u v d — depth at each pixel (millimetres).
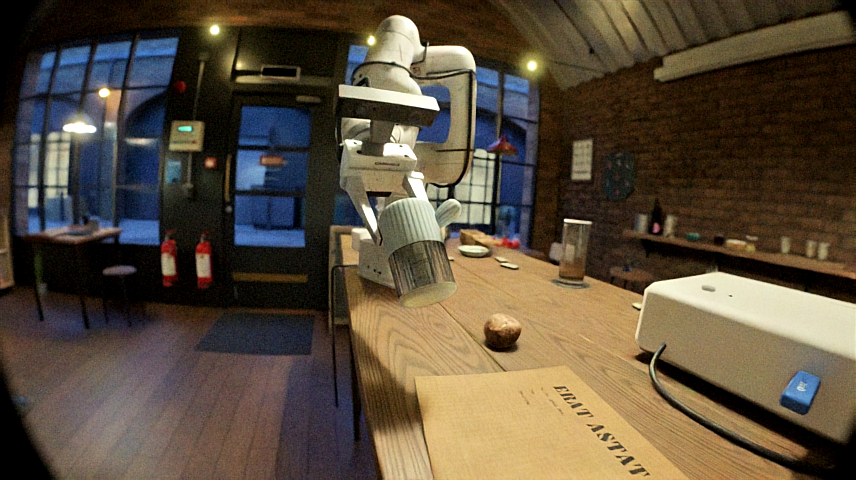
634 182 2521
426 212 282
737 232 1609
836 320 153
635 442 182
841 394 104
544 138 3450
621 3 2068
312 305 2871
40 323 1297
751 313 205
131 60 1968
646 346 310
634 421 212
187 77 2206
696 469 143
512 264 882
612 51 2539
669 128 2138
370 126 374
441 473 165
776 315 189
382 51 456
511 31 3174
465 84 545
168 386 1307
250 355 1872
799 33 967
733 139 1611
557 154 3532
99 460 655
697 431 182
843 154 887
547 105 3421
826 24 787
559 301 556
